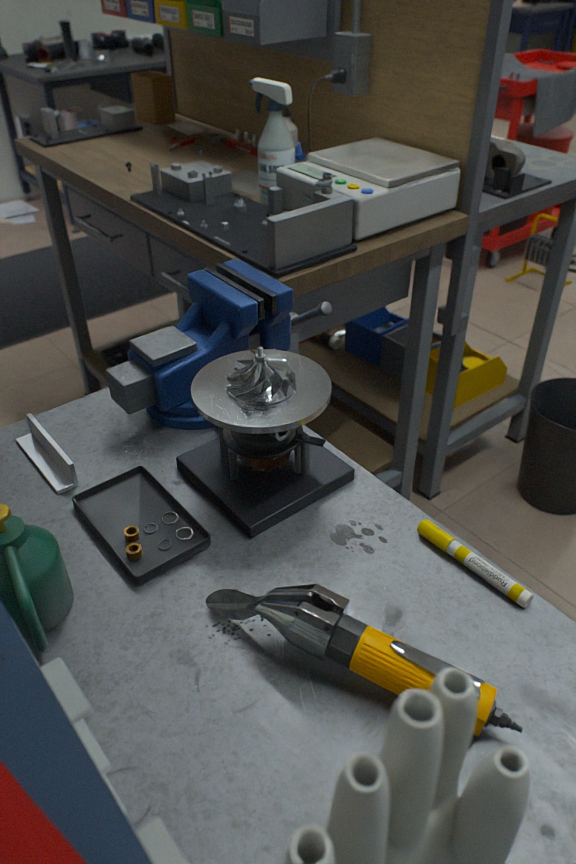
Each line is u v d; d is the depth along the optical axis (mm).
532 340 2077
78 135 1980
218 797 512
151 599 659
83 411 907
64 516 750
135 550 703
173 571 687
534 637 623
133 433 869
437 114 1449
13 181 4199
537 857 479
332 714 564
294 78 1745
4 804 311
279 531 730
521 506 2049
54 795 322
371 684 586
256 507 734
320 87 1686
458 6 1316
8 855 294
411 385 1726
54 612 623
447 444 1996
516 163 1532
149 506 758
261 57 1812
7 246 3655
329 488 770
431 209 1432
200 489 780
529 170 1727
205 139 1976
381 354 2262
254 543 717
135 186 1644
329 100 1679
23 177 4099
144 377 826
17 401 2501
